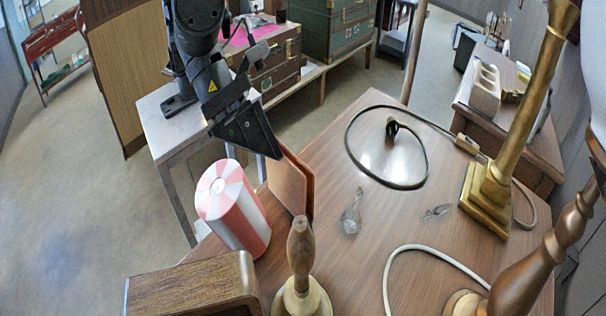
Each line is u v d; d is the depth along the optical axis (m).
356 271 0.330
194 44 0.247
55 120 2.047
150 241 1.223
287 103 2.128
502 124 0.630
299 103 2.132
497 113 0.670
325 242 0.359
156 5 1.411
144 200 1.403
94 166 1.575
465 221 0.381
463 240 0.357
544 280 0.153
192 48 0.255
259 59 0.346
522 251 0.334
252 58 0.332
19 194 1.283
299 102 2.142
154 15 1.429
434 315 0.285
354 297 0.306
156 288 0.206
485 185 0.371
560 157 0.547
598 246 0.273
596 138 0.092
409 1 2.276
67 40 3.580
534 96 0.266
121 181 1.493
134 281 0.206
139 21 1.354
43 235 1.102
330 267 0.334
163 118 0.575
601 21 0.064
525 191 0.426
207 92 0.304
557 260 0.137
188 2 0.221
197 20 0.227
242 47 1.290
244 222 0.280
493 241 0.352
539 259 0.157
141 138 1.699
